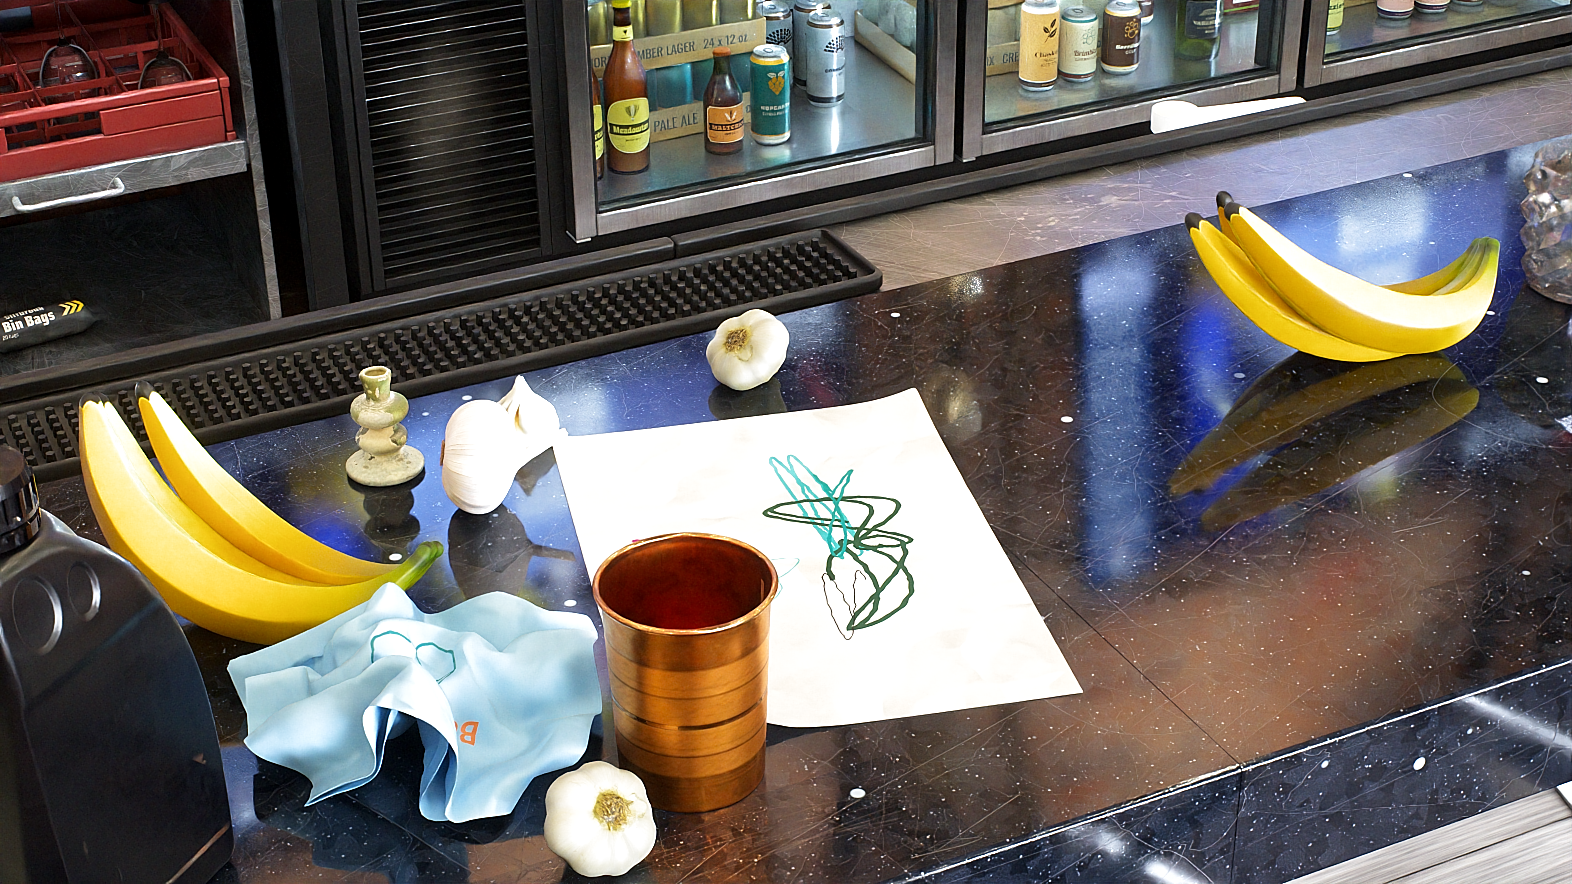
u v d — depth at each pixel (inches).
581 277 61.84
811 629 47.02
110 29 151.71
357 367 57.44
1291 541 49.60
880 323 58.34
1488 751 46.04
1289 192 66.01
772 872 40.81
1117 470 52.17
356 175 143.29
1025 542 49.71
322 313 59.29
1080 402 54.81
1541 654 46.01
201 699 39.41
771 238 62.78
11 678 34.90
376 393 51.39
